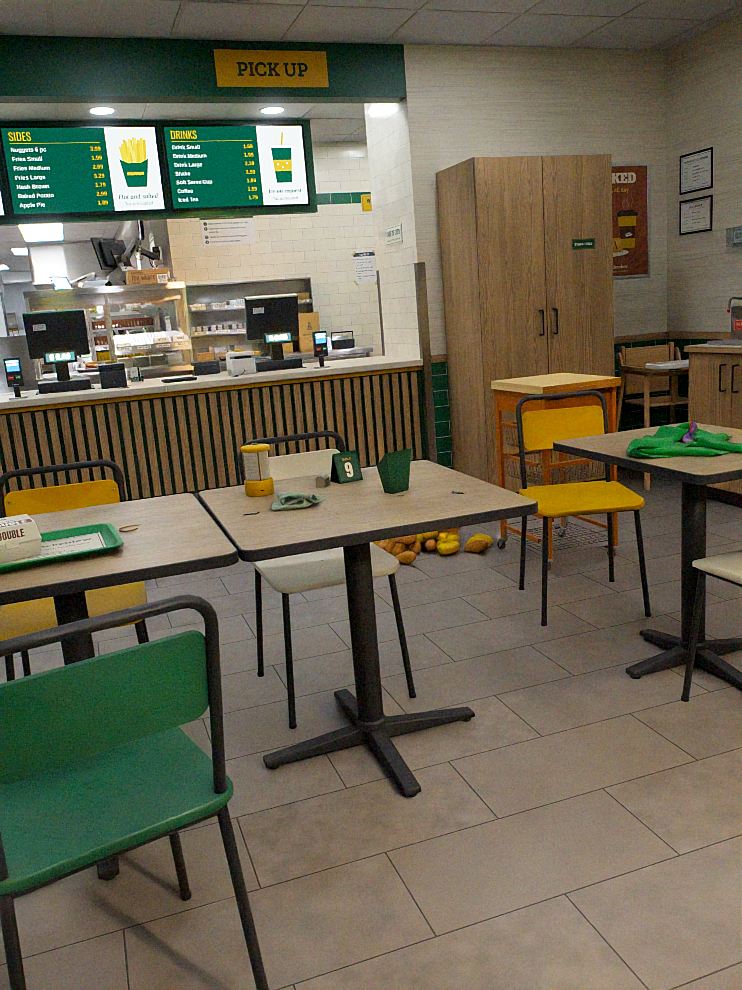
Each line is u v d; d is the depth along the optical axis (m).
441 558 4.235
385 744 2.379
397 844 2.019
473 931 1.722
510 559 4.131
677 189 5.599
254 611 3.687
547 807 2.118
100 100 4.541
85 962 1.722
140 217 6.396
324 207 7.738
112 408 4.788
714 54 5.129
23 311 24.203
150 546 1.979
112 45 4.434
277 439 2.897
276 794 2.269
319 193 7.698
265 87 4.725
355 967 1.653
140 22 4.248
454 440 5.441
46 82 4.364
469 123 5.156
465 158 5.187
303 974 1.646
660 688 2.694
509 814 2.101
